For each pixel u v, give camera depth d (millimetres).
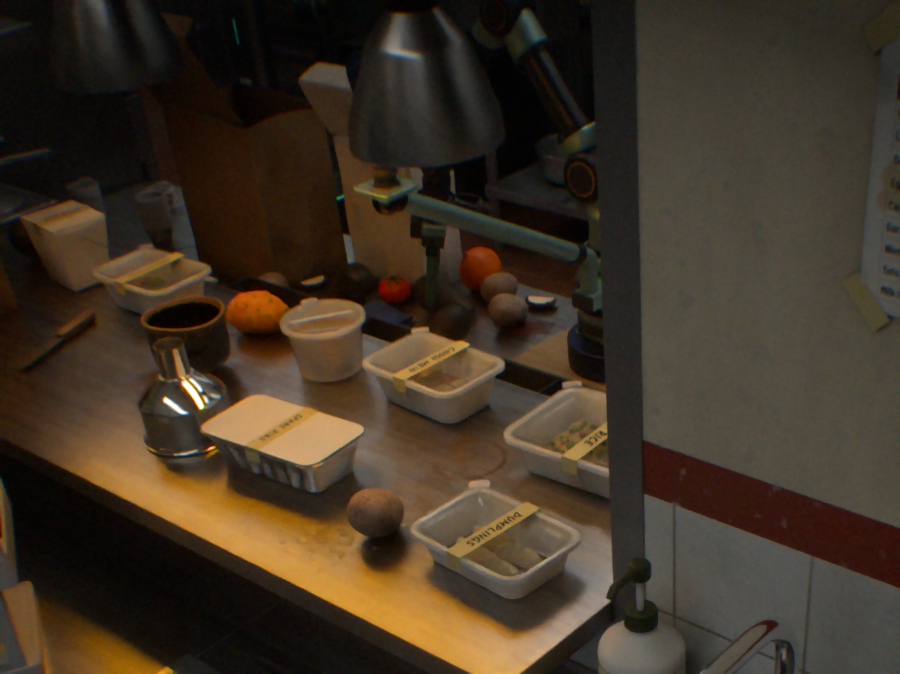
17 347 1965
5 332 2010
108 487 1625
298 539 1504
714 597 1276
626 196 1086
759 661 1283
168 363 1638
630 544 1312
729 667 1042
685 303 1108
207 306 1850
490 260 2350
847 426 1066
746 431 1139
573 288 4590
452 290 2287
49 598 1707
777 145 973
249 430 1603
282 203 2361
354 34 5105
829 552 1150
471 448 1647
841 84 916
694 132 1013
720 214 1038
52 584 1732
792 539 1170
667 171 1049
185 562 1755
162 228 2663
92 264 2107
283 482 1600
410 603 1395
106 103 2884
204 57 5463
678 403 1173
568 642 1341
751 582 1233
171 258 2043
